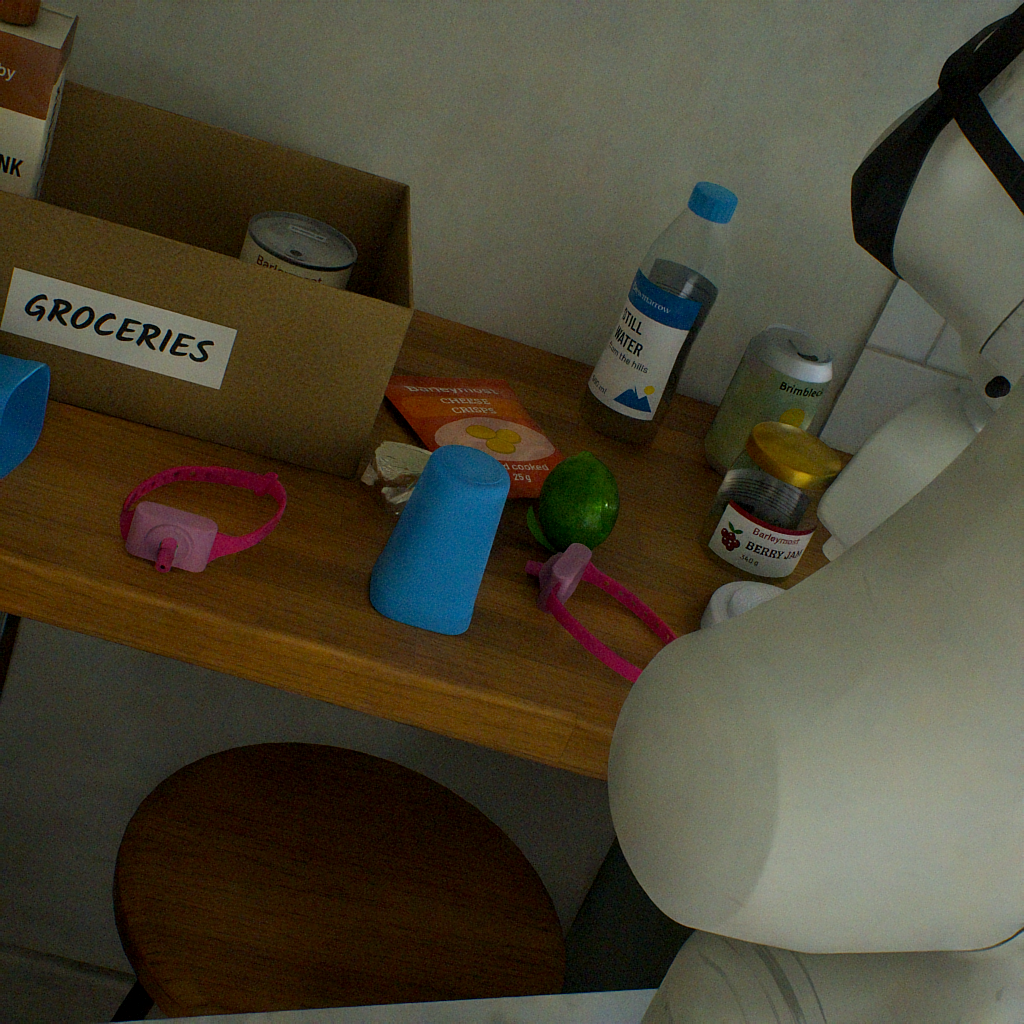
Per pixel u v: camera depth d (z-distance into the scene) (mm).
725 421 1394
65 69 1188
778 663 569
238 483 1158
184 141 1295
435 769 1722
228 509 1145
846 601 575
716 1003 677
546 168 1412
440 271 1458
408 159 1409
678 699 578
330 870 1288
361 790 1365
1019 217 884
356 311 1155
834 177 1414
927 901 579
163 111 1282
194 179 1310
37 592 1042
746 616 596
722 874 563
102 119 1283
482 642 1121
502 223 1436
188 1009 1152
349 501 1201
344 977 1209
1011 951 628
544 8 1348
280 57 1369
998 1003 647
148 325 1152
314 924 1240
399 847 1329
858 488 1026
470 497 1069
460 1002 949
